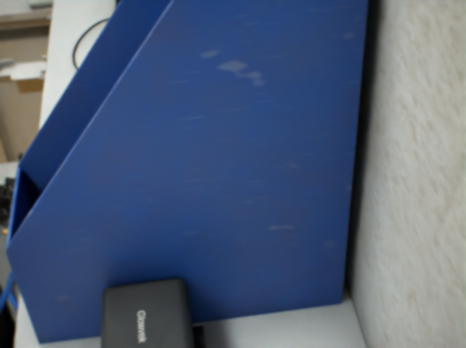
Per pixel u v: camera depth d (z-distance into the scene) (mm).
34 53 2477
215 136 471
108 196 493
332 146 490
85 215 501
